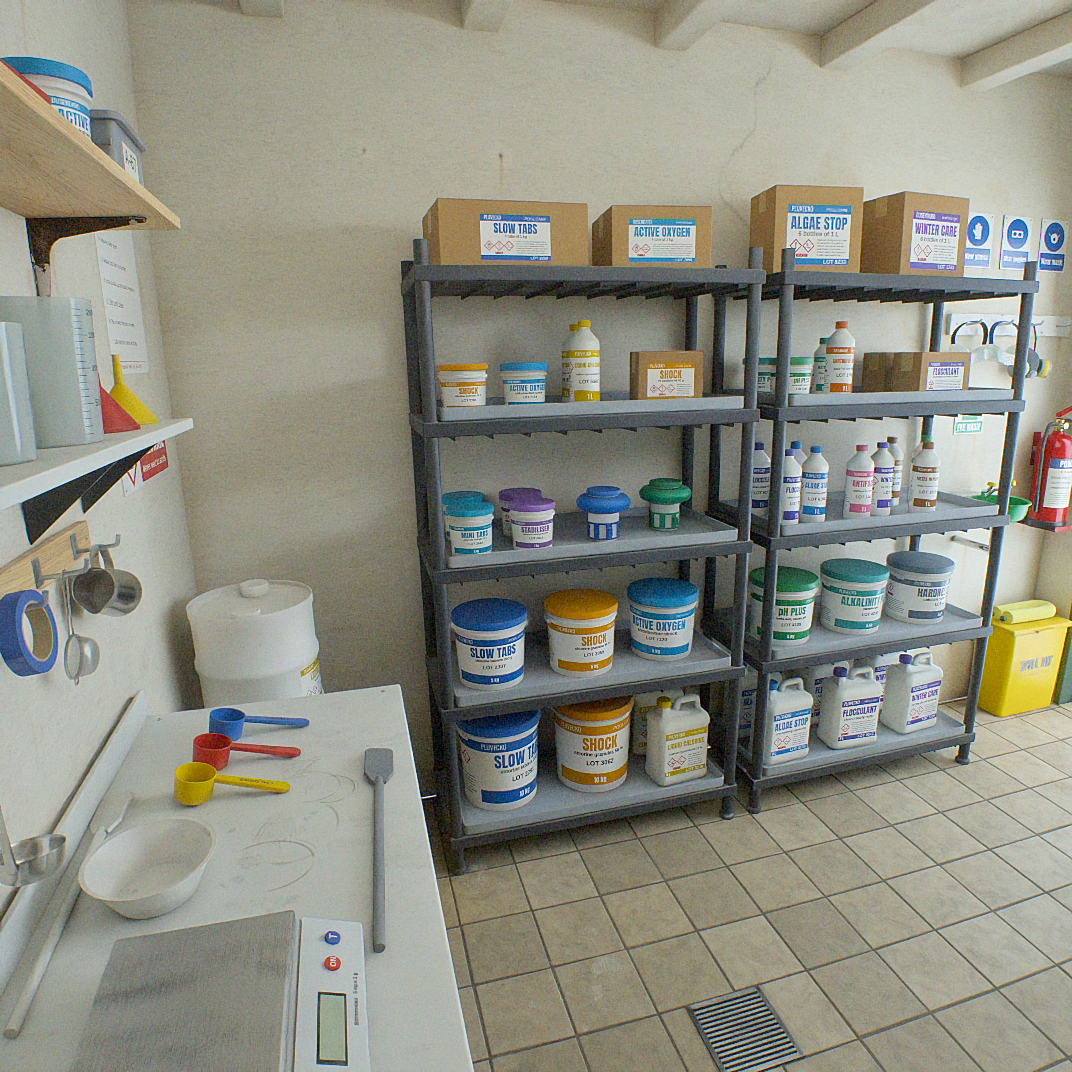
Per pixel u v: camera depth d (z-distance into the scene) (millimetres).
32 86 772
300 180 1926
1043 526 2780
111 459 868
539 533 1979
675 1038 1553
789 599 2271
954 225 2147
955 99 2380
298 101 1876
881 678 2694
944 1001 1604
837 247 2056
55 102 878
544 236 1804
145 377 1741
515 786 2175
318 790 1195
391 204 2003
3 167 814
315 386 2070
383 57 1903
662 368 1999
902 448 2669
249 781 1177
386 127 1949
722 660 2167
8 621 838
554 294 2126
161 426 1167
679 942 1828
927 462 2283
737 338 2382
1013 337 2686
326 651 2271
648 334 2297
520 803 2204
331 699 1524
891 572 2494
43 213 1068
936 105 2367
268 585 1933
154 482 1753
